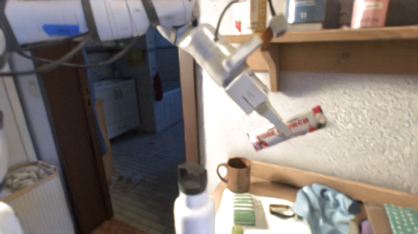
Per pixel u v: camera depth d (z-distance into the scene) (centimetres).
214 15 72.5
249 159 79.2
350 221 58.7
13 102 141.2
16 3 33.4
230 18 70.4
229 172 69.4
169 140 320.5
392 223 47.5
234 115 79.6
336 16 57.8
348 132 64.4
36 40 36.8
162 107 350.0
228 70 36.0
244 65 40.8
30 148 152.5
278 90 69.5
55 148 142.5
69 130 143.1
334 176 69.8
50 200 135.8
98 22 35.1
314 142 69.6
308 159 72.0
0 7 31.0
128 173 232.6
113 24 36.2
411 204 59.3
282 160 76.1
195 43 40.5
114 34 37.6
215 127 84.7
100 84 315.3
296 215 61.3
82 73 145.0
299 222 58.9
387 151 61.3
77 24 34.7
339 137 65.9
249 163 72.4
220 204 66.3
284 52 64.4
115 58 42.4
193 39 40.4
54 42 33.7
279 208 64.0
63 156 141.9
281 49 64.5
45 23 34.7
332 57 59.3
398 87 56.2
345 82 61.2
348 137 64.8
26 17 34.0
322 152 69.3
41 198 130.9
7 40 32.3
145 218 179.0
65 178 147.9
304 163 72.9
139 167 252.9
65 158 143.1
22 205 122.6
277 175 74.7
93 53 315.2
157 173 240.2
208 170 92.3
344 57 52.3
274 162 77.7
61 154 141.2
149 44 308.8
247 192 71.2
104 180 170.0
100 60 326.3
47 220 135.4
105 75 336.6
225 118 81.6
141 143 313.6
